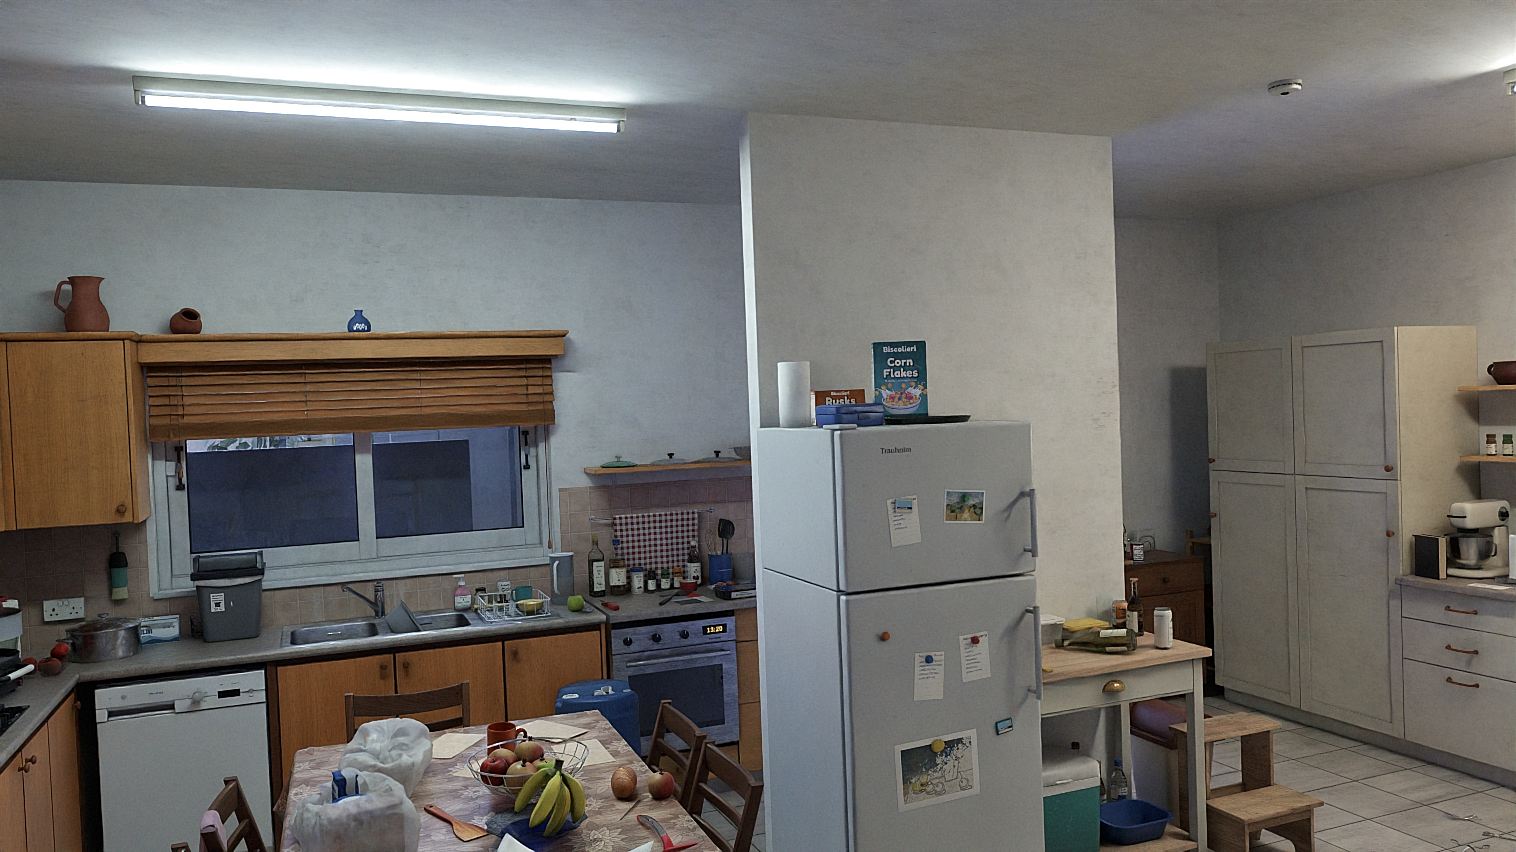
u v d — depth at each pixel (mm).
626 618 4931
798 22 3035
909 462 3383
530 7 2846
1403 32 3326
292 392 4929
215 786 4338
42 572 4615
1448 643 5067
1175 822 4503
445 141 4204
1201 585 6408
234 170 4552
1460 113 4377
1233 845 4115
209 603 4609
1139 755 4639
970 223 4298
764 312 3977
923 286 4222
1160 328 6830
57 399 4336
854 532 3315
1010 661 3529
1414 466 5305
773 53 3296
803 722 3642
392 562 5193
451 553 5307
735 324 5775
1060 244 4458
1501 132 4748
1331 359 5589
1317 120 4403
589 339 5485
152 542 4774
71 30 2885
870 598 3338
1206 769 4228
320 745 4476
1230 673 6307
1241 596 6206
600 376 5508
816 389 4057
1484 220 5405
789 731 3756
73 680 4050
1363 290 6042
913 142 4199
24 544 4590
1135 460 6768
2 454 4272
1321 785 5012
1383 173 5589
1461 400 5423
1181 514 6907
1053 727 4469
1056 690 3895
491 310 5304
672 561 5597
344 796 2784
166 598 4789
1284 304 6536
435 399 5151
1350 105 4183
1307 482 5748
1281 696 5968
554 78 3461
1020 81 3692
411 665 4606
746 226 4006
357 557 5154
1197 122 4359
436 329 5209
